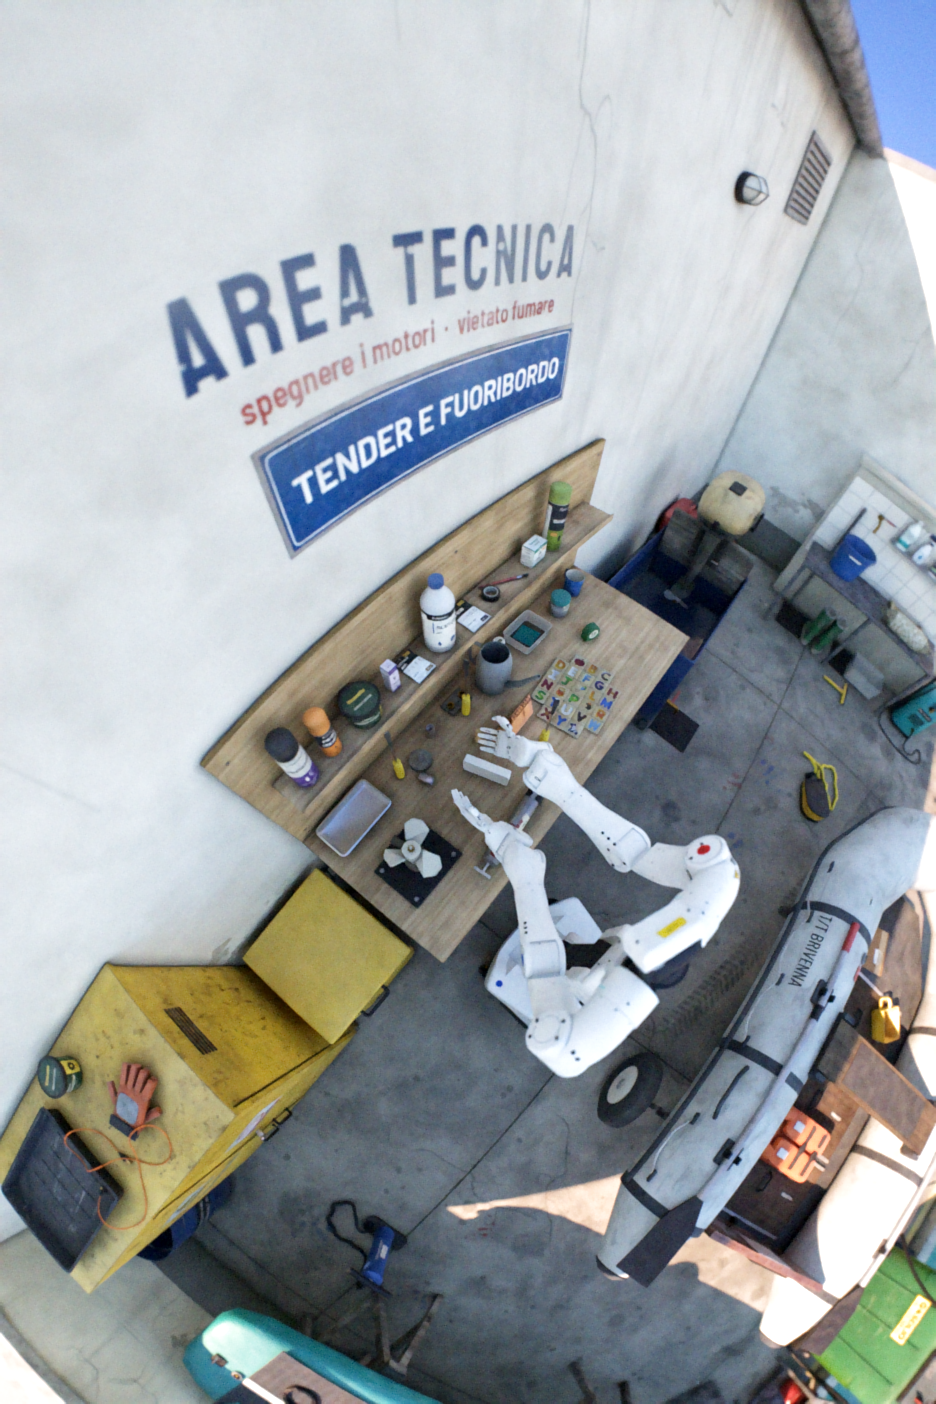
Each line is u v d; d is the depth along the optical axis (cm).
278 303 30.6
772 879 230.0
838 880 149.4
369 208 24.6
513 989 179.9
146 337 24.1
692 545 204.2
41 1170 71.9
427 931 134.7
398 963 152.6
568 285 53.8
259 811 113.5
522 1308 168.3
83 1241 67.4
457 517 96.0
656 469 173.4
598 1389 148.2
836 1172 143.6
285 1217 181.6
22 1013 68.3
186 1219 139.8
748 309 104.5
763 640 274.8
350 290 34.5
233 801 100.9
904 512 166.1
